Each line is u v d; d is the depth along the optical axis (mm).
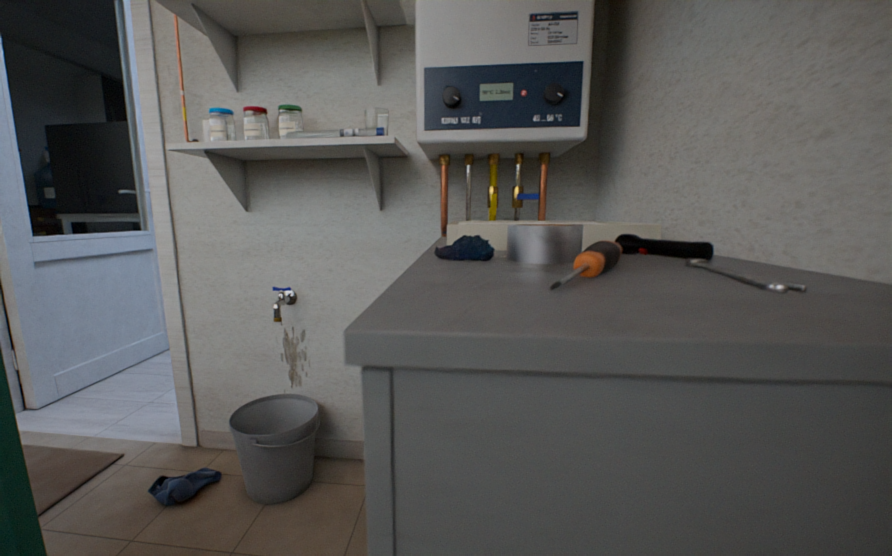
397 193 1252
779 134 490
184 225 1355
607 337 203
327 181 1271
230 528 1104
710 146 633
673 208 745
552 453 221
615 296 301
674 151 744
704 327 217
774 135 498
